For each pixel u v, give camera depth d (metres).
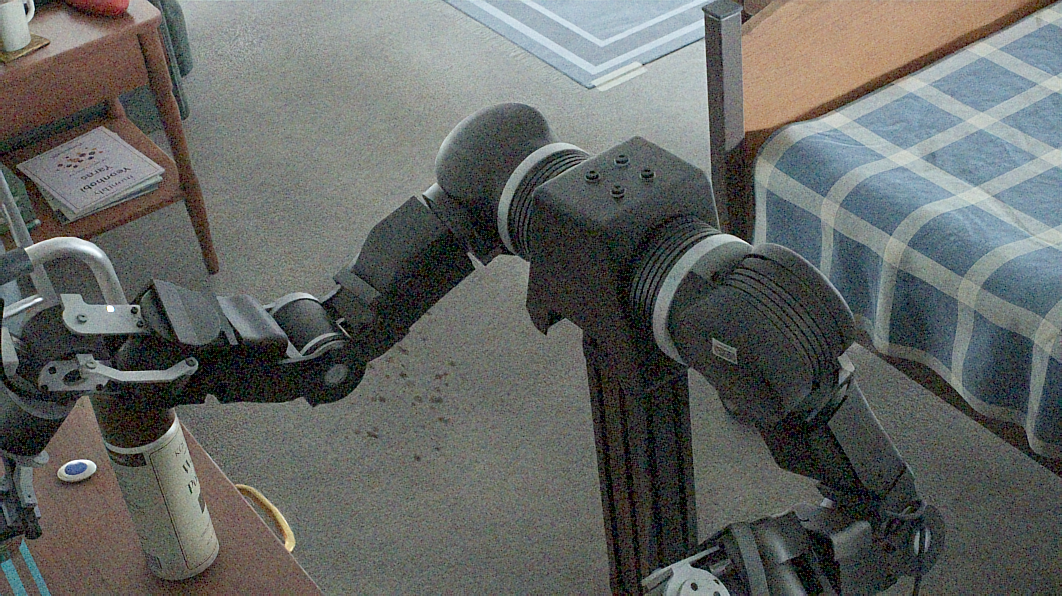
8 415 1.208
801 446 1.186
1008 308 2.131
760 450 2.788
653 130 3.652
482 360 3.062
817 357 1.140
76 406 1.695
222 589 1.464
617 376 1.310
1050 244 2.199
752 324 1.116
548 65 3.935
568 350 3.059
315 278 3.331
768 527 1.192
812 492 2.694
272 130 3.830
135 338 1.209
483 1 4.236
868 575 1.216
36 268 2.575
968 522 2.604
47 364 1.171
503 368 3.037
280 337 1.274
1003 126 2.445
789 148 2.446
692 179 1.220
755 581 1.165
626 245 1.192
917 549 1.248
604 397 1.349
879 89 2.563
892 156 2.411
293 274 3.351
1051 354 2.087
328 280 3.321
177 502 1.428
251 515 1.536
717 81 2.419
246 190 3.630
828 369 1.194
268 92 3.979
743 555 1.168
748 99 2.472
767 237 2.522
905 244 2.262
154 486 1.407
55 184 3.282
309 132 3.804
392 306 1.326
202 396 1.285
